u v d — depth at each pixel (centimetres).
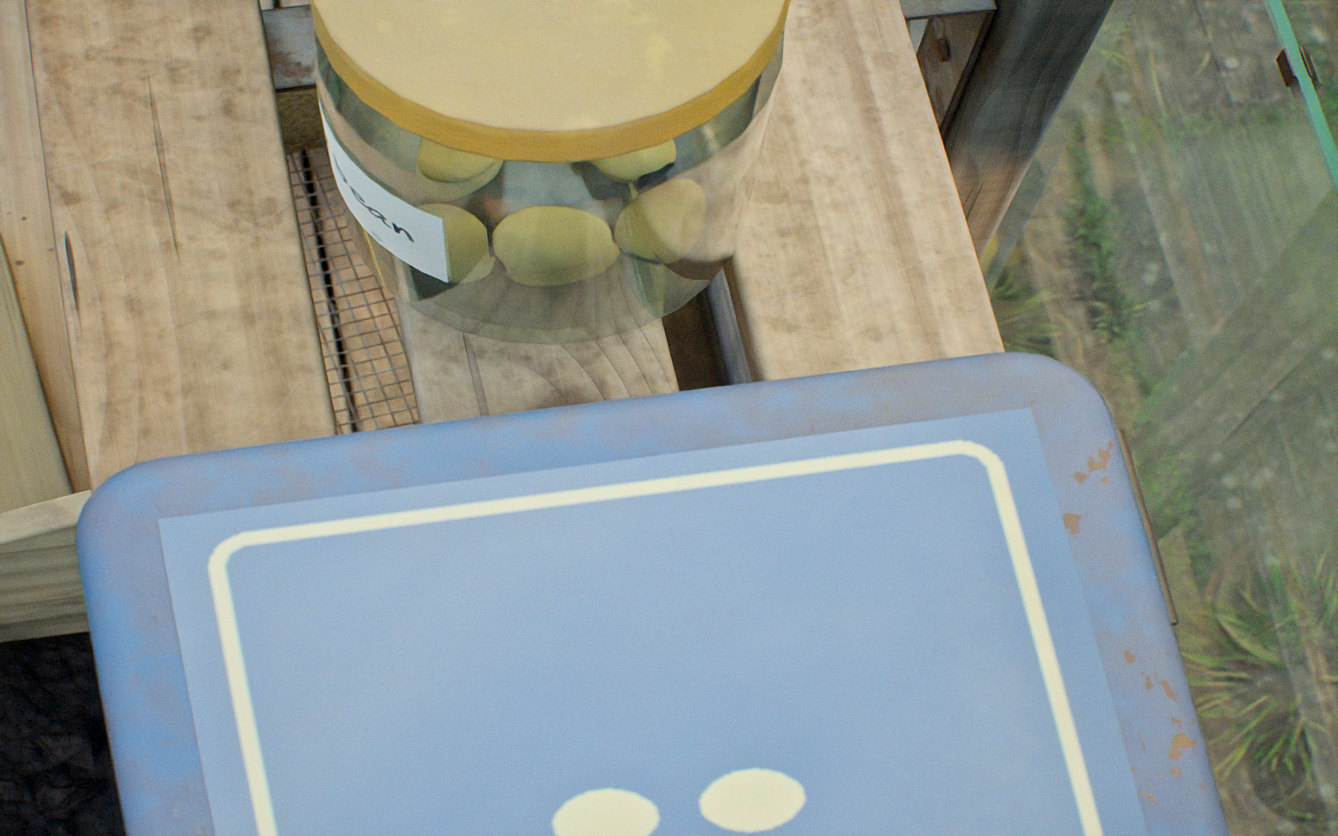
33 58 50.3
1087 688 37.1
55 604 81.8
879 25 51.1
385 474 37.9
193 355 48.2
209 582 37.2
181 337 48.3
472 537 37.5
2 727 85.0
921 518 37.9
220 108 50.0
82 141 49.6
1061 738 36.8
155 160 49.5
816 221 49.6
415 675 36.8
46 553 74.9
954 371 38.8
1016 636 37.3
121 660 36.8
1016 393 38.7
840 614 37.4
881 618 37.4
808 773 36.5
